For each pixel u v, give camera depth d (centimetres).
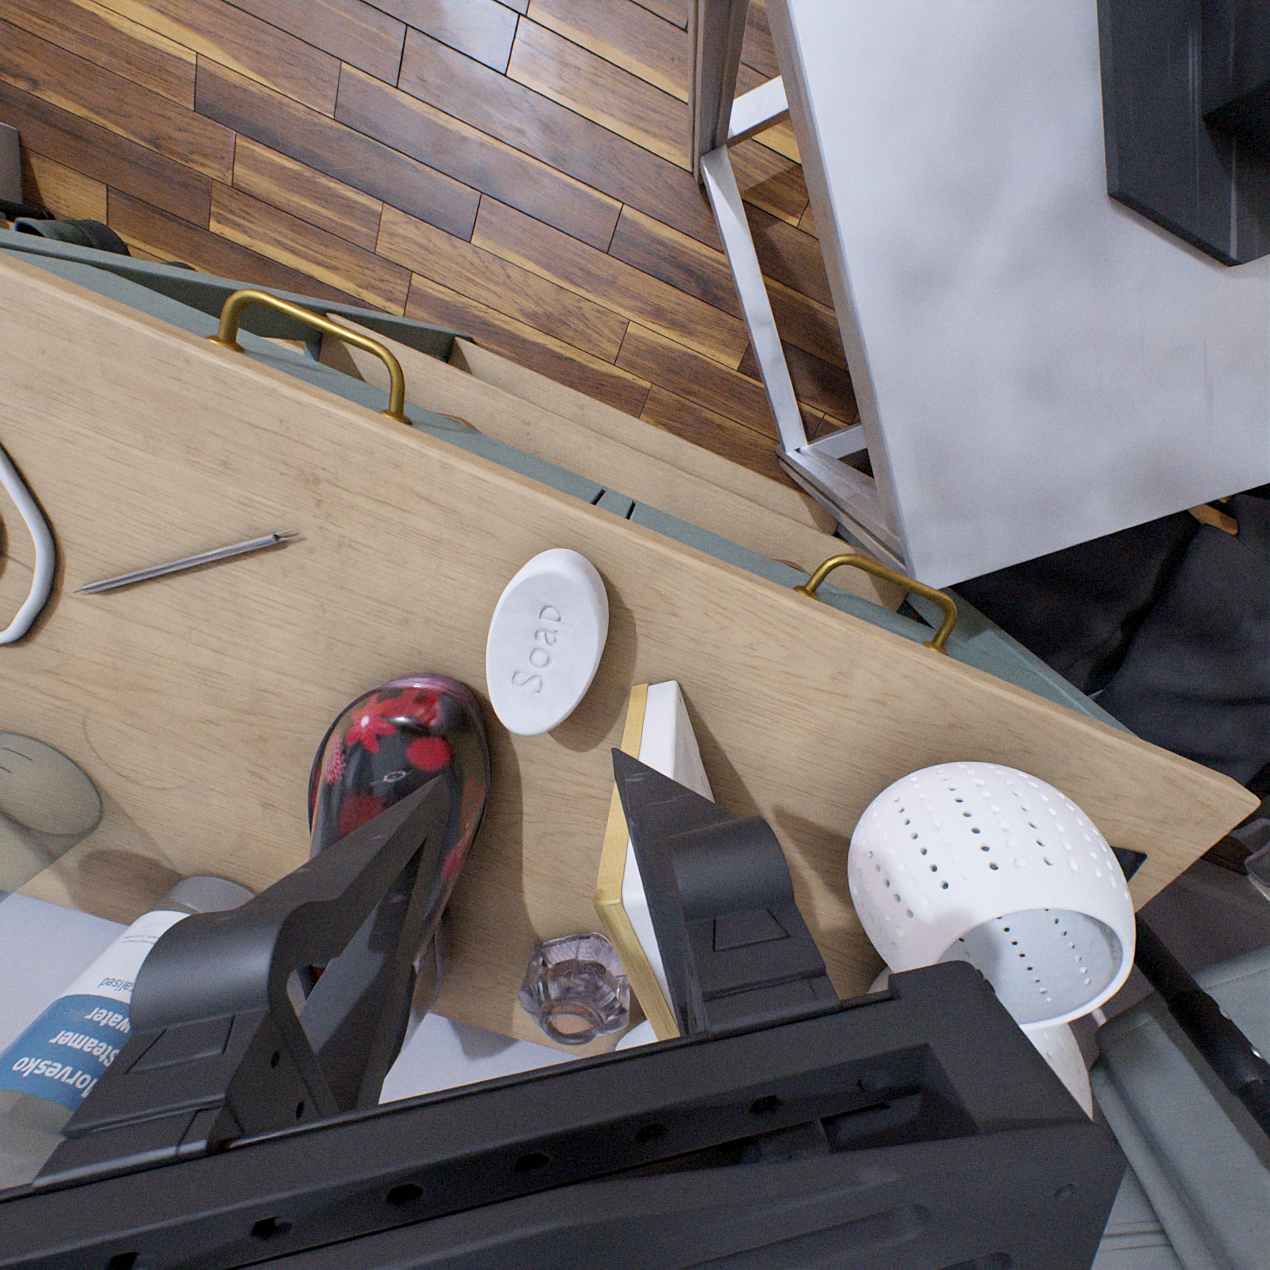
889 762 30.7
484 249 89.1
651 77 79.6
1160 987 38.8
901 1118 8.6
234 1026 8.1
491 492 25.4
